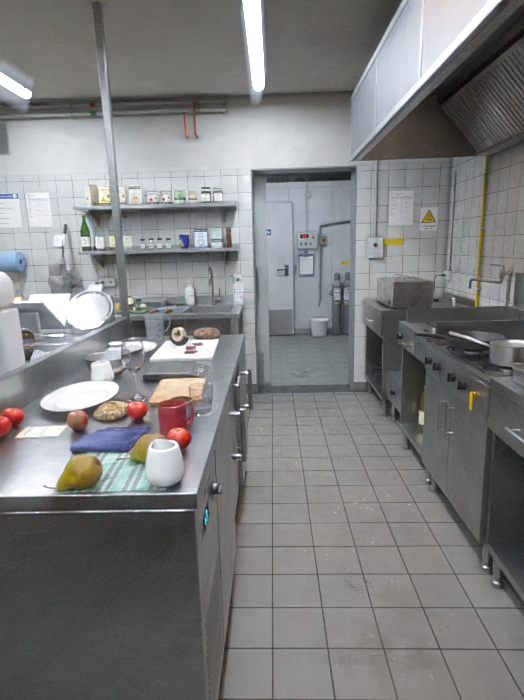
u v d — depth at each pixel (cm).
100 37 260.9
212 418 154.0
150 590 113.2
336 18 282.8
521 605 194.6
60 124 430.4
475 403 206.0
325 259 758.6
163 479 108.5
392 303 387.3
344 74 376.3
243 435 193.1
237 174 434.8
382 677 164.2
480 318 325.8
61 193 442.5
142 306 421.6
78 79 371.9
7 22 278.1
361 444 351.1
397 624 186.3
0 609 115.3
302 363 593.0
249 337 466.1
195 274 454.7
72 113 420.4
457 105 326.9
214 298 449.4
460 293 413.5
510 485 199.5
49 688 119.7
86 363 204.8
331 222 746.5
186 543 110.3
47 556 112.0
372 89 281.2
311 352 651.4
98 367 191.9
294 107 422.1
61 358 200.7
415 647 175.8
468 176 392.8
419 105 348.7
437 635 180.8
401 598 199.7
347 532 245.4
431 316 326.4
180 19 278.5
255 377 474.5
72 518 109.7
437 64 171.1
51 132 432.0
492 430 192.0
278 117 424.2
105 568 112.2
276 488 291.3
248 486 295.0
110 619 115.1
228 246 427.3
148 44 311.3
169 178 437.1
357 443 353.1
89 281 458.9
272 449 347.2
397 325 386.3
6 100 419.9
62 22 279.2
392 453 334.9
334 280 753.2
